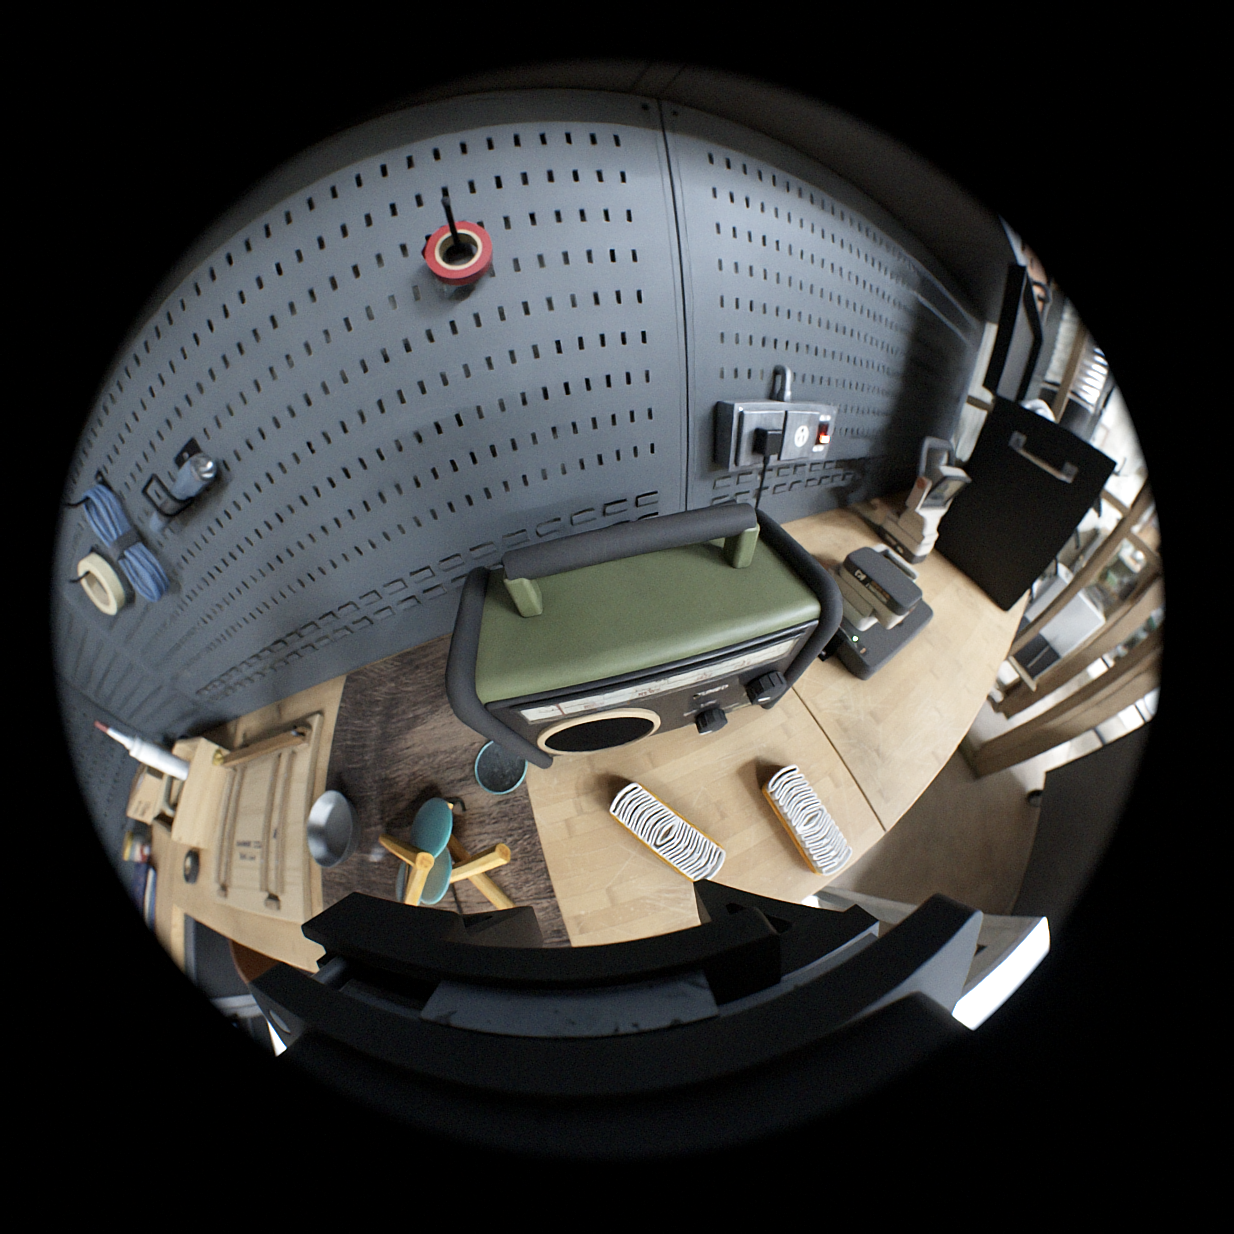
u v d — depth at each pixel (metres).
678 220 0.137
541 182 0.088
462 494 0.316
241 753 0.268
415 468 0.270
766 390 0.324
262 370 0.110
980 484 0.272
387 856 0.222
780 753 0.269
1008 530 0.239
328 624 0.351
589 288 0.189
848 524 0.533
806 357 0.288
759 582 0.197
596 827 0.250
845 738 0.259
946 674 0.262
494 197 0.091
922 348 0.269
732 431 0.323
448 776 0.298
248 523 0.197
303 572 0.280
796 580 0.193
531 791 0.283
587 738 0.245
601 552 0.175
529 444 0.302
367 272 0.103
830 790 0.226
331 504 0.247
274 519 0.216
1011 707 0.648
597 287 0.190
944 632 0.306
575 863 0.226
